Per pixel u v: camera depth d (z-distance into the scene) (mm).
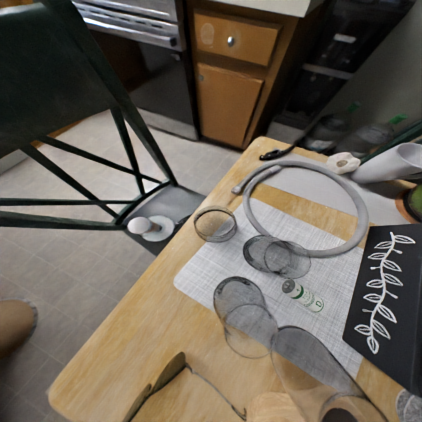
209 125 1104
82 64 224
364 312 218
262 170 340
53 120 249
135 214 600
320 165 361
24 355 747
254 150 378
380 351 180
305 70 727
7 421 657
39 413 669
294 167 356
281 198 323
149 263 937
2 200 258
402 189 337
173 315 232
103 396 195
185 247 276
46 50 197
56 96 233
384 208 316
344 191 331
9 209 1064
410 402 192
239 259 267
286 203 318
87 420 186
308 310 238
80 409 190
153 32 643
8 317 722
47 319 809
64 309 829
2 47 177
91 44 210
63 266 919
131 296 245
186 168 1249
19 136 234
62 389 197
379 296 214
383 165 271
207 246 275
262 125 1150
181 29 607
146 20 612
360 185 339
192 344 219
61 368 731
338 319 234
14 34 176
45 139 262
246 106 837
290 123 1019
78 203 376
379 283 224
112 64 893
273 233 288
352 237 280
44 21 181
